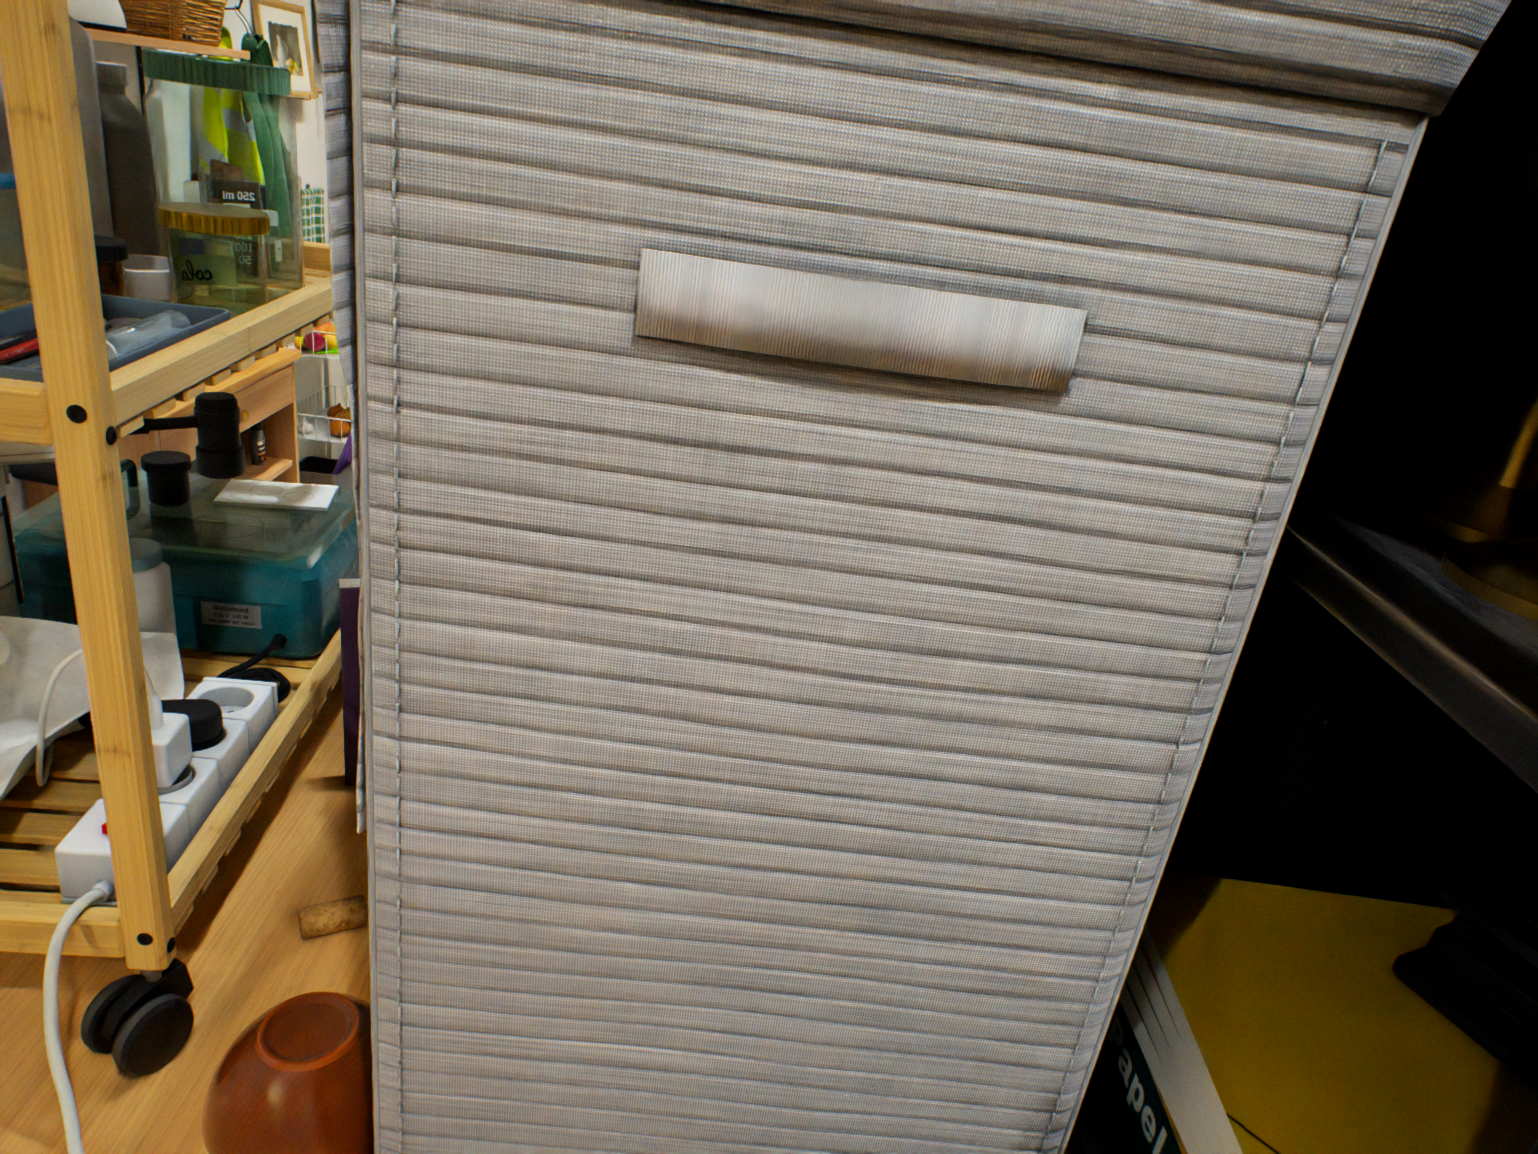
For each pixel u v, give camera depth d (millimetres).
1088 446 375
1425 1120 478
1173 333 359
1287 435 372
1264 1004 532
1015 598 397
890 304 347
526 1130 511
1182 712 417
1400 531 464
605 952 465
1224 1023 516
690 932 461
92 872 644
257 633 930
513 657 407
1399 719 627
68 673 828
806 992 476
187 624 922
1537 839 662
